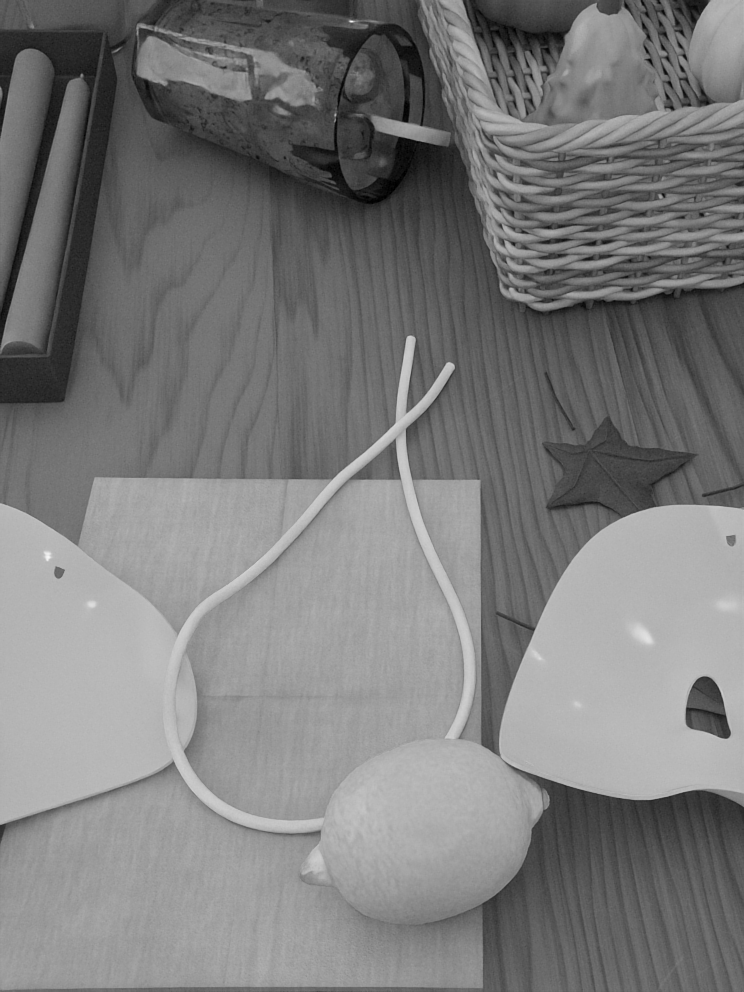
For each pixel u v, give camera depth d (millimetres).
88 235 741
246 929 484
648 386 670
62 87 839
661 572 550
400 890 446
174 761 519
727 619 551
